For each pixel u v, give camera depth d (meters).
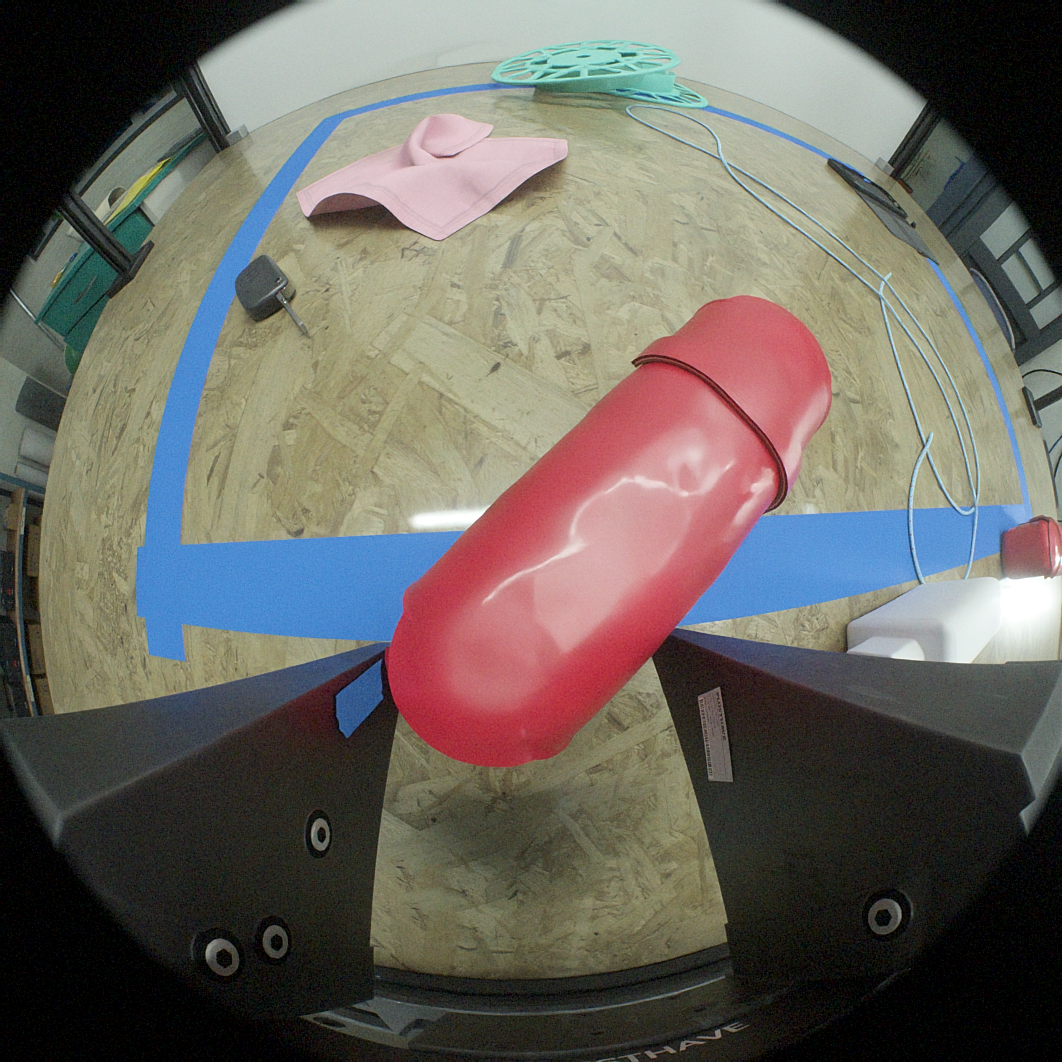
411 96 0.212
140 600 0.126
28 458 0.550
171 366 0.149
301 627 0.128
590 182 0.171
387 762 0.071
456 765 0.122
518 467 0.139
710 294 0.156
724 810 0.051
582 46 0.167
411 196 0.147
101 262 0.232
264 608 0.129
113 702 0.114
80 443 0.142
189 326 0.154
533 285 0.153
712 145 0.193
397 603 0.131
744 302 0.084
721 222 0.168
